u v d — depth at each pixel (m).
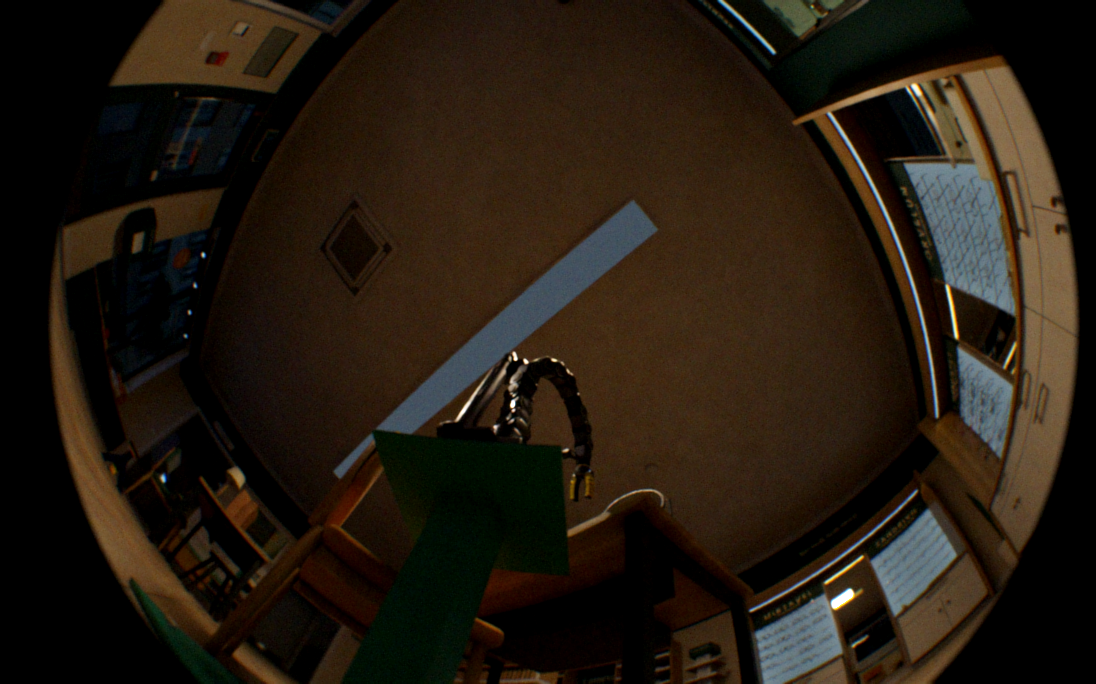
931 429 1.748
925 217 1.231
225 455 3.224
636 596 0.517
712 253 2.448
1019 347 0.444
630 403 2.832
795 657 1.655
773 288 2.455
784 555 2.984
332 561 0.473
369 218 2.617
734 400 2.731
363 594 0.463
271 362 3.231
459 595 0.396
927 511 1.715
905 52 0.601
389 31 2.156
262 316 3.079
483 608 0.943
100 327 0.748
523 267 2.631
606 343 2.718
